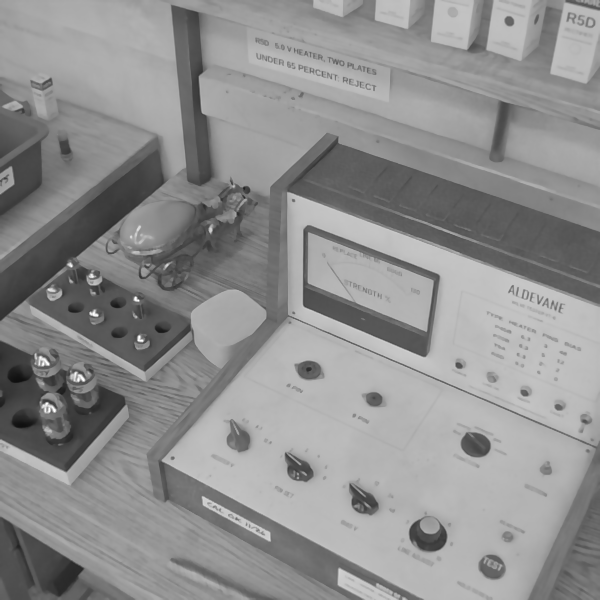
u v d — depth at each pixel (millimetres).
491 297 1104
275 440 1170
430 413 1202
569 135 1295
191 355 1395
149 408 1319
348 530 1073
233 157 1688
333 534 1070
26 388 1289
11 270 1525
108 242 1467
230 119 1563
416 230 1122
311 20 1116
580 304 1039
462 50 1061
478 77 1019
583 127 1276
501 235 1113
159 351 1355
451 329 1172
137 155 1710
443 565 1039
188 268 1541
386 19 1107
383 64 1075
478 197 1170
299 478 1121
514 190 1339
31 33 1785
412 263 1141
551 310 1066
